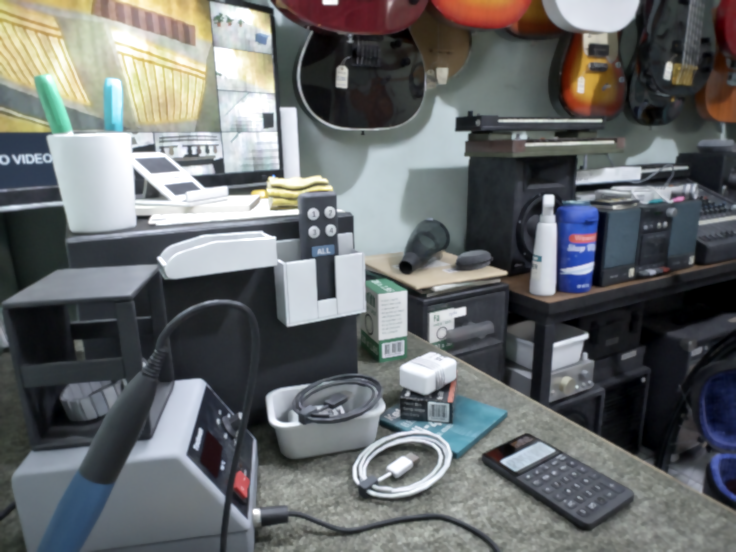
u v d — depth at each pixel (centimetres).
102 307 48.7
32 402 36.7
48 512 35.9
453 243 168.3
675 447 178.5
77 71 70.6
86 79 71.6
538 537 42.1
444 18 114.5
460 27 118.1
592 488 46.4
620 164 198.8
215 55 86.4
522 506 45.7
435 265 135.3
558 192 146.1
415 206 158.1
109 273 41.2
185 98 83.4
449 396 58.1
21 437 58.3
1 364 78.1
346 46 116.5
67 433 38.4
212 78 86.6
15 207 67.1
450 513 45.0
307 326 59.5
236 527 38.7
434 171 158.6
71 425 39.5
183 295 52.0
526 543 41.5
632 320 169.6
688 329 179.0
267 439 56.8
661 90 150.2
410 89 126.6
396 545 41.6
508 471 49.0
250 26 90.8
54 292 36.2
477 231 156.2
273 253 51.1
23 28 65.1
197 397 44.9
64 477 35.5
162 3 78.2
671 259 143.9
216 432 43.7
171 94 81.4
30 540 36.2
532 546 41.2
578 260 125.3
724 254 154.1
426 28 133.5
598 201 130.5
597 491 46.0
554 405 140.5
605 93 167.6
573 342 138.8
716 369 91.5
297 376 60.3
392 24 97.6
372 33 96.3
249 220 54.6
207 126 87.2
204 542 38.6
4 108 64.8
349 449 53.9
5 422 61.5
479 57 157.3
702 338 171.4
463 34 139.2
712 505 45.3
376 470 51.1
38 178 68.9
